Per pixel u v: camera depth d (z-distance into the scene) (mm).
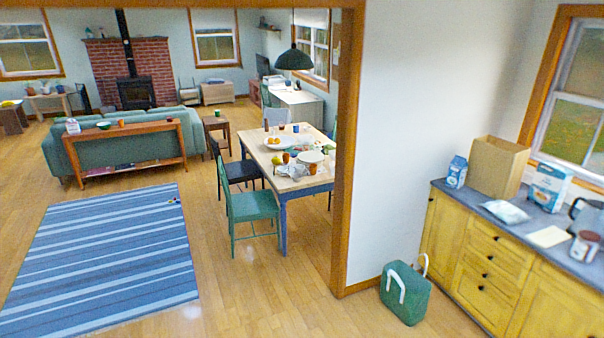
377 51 1918
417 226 2737
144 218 3665
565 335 1845
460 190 2427
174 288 2776
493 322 2287
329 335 2398
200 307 2612
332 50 4838
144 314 2546
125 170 4327
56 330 2420
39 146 5467
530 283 1972
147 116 4386
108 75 6891
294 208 3865
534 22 2273
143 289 2765
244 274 2929
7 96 6393
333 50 4817
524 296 2024
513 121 2535
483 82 2367
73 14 6292
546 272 1879
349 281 2670
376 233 2565
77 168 4080
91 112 6663
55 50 6391
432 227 2679
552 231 1983
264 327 2455
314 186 2945
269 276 2909
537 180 2219
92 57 6657
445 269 2628
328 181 2934
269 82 6358
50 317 2519
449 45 2111
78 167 4219
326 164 3184
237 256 3135
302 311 2582
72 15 6292
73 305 2618
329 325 2472
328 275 2923
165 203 3938
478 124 2528
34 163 4898
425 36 2010
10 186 4293
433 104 2260
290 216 3721
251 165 3832
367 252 2614
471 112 2443
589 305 1696
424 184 2559
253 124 6492
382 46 1918
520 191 2418
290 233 3449
